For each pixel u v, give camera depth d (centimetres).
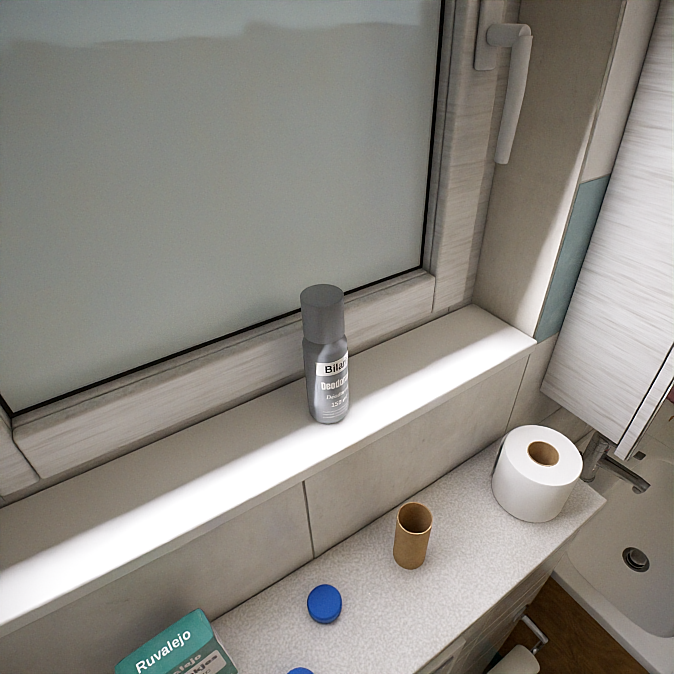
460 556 58.8
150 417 44.5
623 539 101.5
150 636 47.1
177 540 39.6
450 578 56.4
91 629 40.8
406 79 44.7
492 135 54.3
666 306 51.9
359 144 45.7
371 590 55.5
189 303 44.0
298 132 41.3
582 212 52.9
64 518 40.6
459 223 56.3
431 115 48.9
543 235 55.4
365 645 50.2
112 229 36.3
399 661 48.7
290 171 42.9
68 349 39.3
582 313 62.6
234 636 51.2
